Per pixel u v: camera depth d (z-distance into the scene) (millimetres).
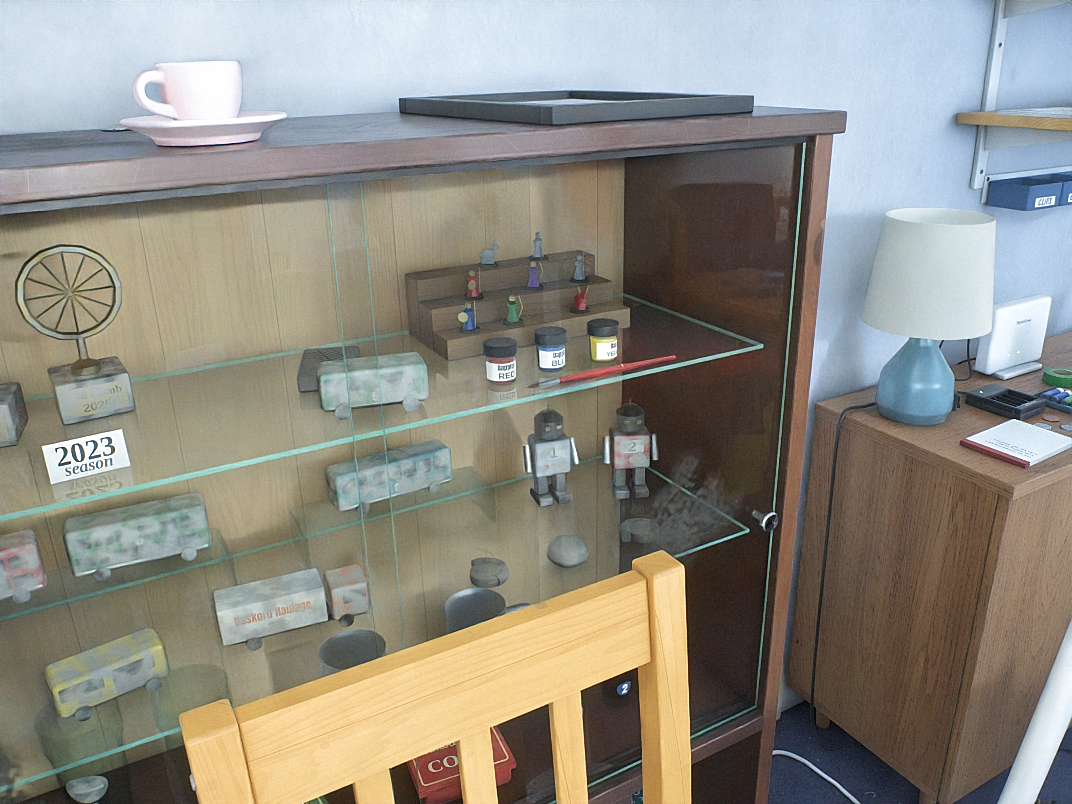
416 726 656
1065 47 1596
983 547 1279
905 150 1464
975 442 1330
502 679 687
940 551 1348
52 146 667
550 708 729
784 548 1038
